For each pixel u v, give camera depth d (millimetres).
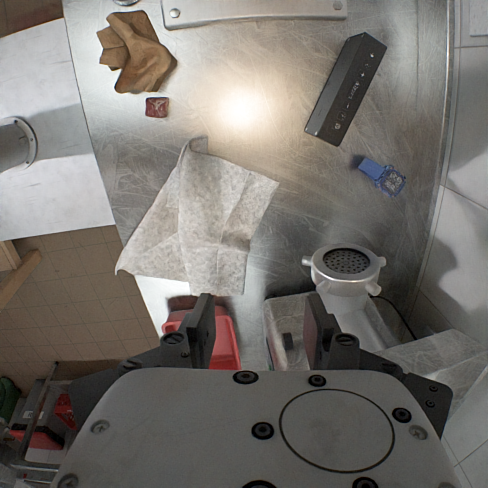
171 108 430
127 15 319
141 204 506
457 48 338
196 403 72
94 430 62
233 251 561
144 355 114
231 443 57
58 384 1772
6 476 1440
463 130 382
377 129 483
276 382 81
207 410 69
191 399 73
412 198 540
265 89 431
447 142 426
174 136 454
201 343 126
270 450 55
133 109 422
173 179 471
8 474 1469
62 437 1826
